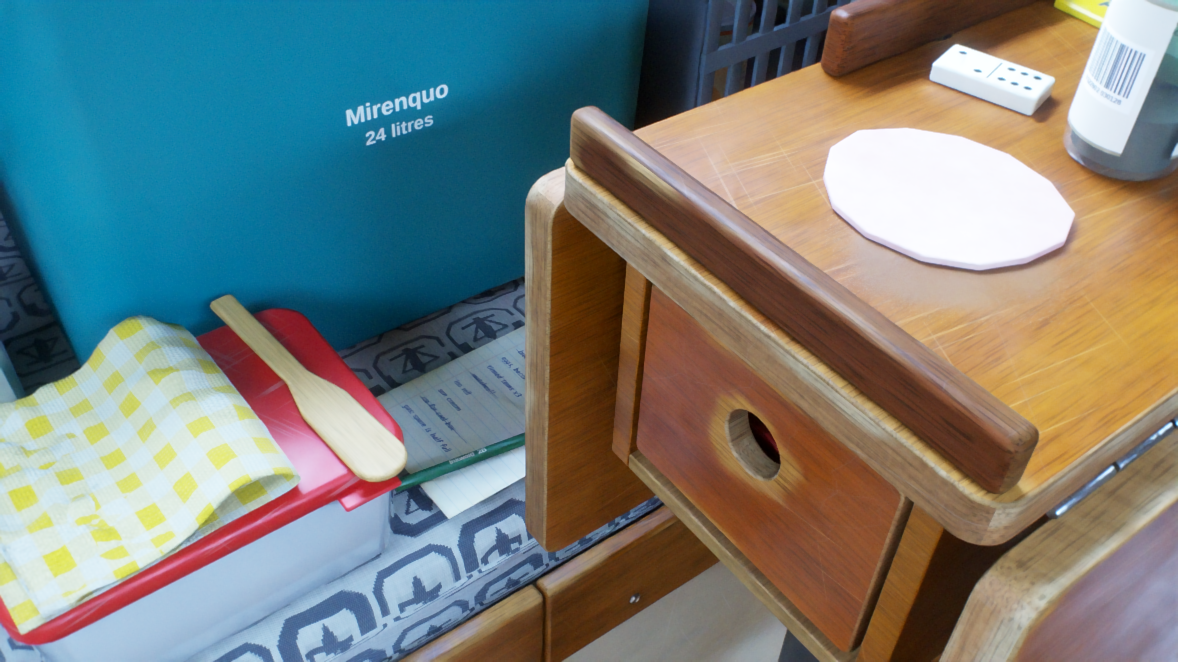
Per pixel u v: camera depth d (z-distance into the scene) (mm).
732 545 446
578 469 529
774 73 970
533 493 535
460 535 613
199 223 577
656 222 363
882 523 354
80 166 521
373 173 627
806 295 315
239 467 489
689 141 409
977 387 286
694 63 781
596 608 683
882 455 309
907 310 342
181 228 572
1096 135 394
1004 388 317
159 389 521
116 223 549
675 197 349
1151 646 478
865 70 456
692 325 400
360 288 674
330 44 560
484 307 751
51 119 501
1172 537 346
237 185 577
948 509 295
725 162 400
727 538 449
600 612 690
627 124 735
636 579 694
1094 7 498
